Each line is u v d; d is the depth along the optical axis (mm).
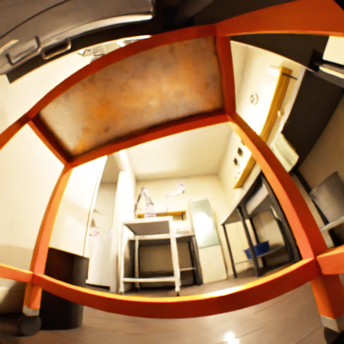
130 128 505
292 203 198
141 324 357
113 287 1213
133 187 3012
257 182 1134
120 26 251
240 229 2361
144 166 3118
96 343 176
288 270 136
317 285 98
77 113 422
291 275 125
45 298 240
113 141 536
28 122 360
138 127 506
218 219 2701
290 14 59
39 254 281
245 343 143
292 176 1141
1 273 142
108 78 352
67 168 540
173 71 359
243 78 1713
